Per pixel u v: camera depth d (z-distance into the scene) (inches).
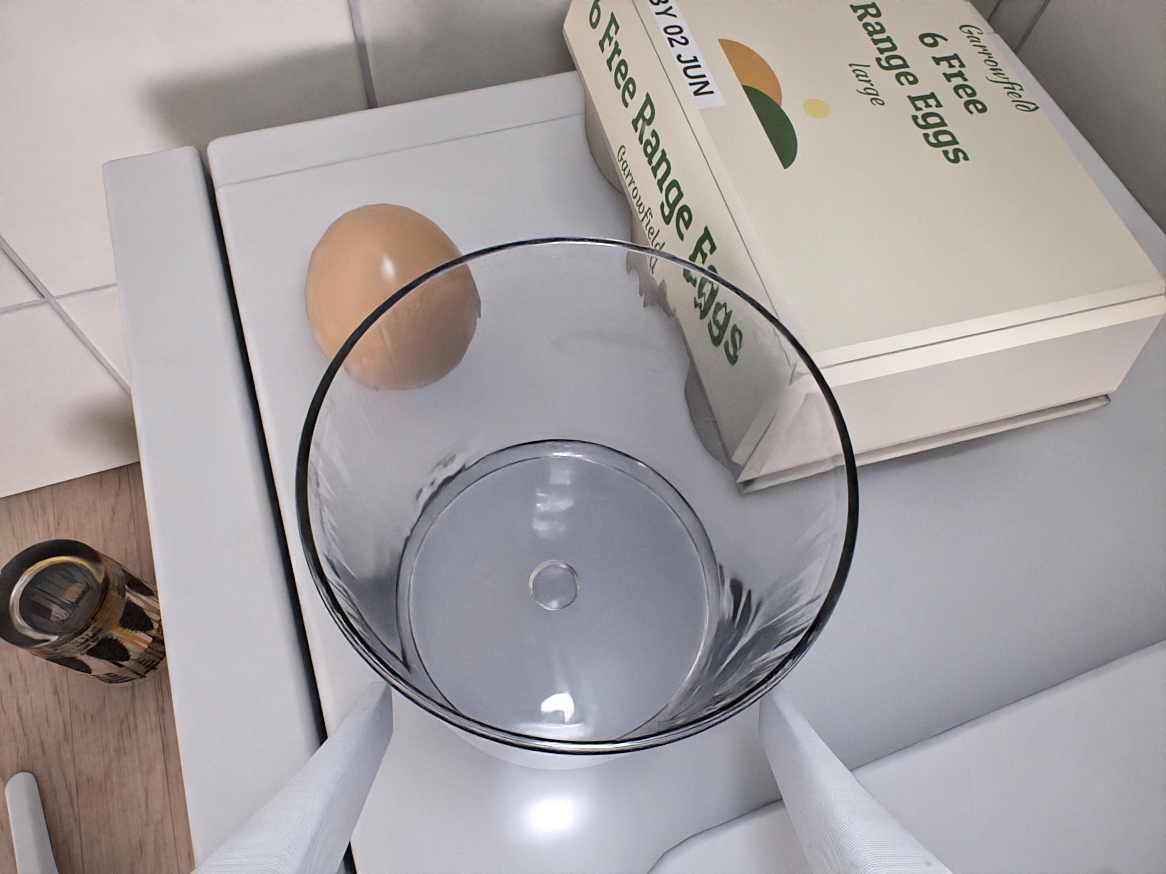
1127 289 6.55
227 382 8.73
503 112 10.75
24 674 16.62
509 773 7.11
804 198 6.72
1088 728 6.95
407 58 12.01
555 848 6.87
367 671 7.41
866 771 6.67
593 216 10.05
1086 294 6.47
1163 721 7.02
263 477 8.35
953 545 8.40
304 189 9.91
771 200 6.68
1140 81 13.30
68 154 11.47
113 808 15.65
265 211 9.72
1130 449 9.09
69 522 18.12
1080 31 14.07
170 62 10.82
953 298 6.35
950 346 6.29
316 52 11.43
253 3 10.52
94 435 17.35
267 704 7.29
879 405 6.55
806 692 7.61
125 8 10.02
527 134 10.60
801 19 7.77
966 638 7.96
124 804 15.69
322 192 9.91
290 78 11.64
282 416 8.51
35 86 10.47
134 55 10.57
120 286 9.20
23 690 16.48
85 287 13.70
